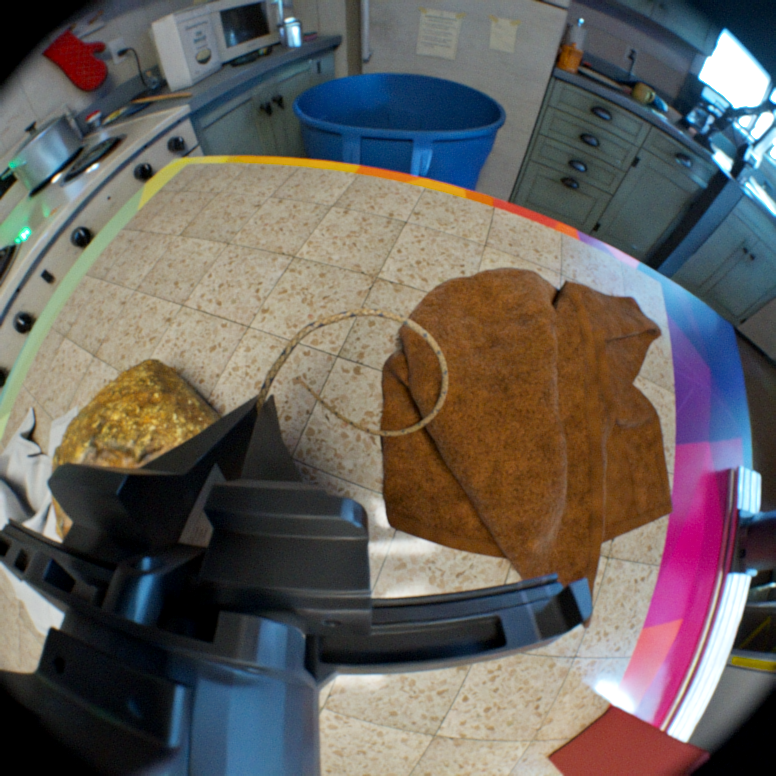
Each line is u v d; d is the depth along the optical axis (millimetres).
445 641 54
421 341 209
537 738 134
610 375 229
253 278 285
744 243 856
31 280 307
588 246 321
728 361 273
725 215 687
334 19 704
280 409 237
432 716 150
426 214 323
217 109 587
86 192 341
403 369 220
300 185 344
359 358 254
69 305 279
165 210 337
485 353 205
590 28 684
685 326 287
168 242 310
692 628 157
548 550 184
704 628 151
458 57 759
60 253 352
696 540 194
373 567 197
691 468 222
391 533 206
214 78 539
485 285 227
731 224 840
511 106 883
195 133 573
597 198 1203
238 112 670
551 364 187
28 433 205
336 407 239
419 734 143
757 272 914
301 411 237
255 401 117
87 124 486
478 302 225
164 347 255
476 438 186
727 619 137
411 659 51
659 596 178
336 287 281
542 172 1222
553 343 191
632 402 217
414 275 288
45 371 243
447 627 57
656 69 686
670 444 230
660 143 782
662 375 258
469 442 187
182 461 76
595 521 187
